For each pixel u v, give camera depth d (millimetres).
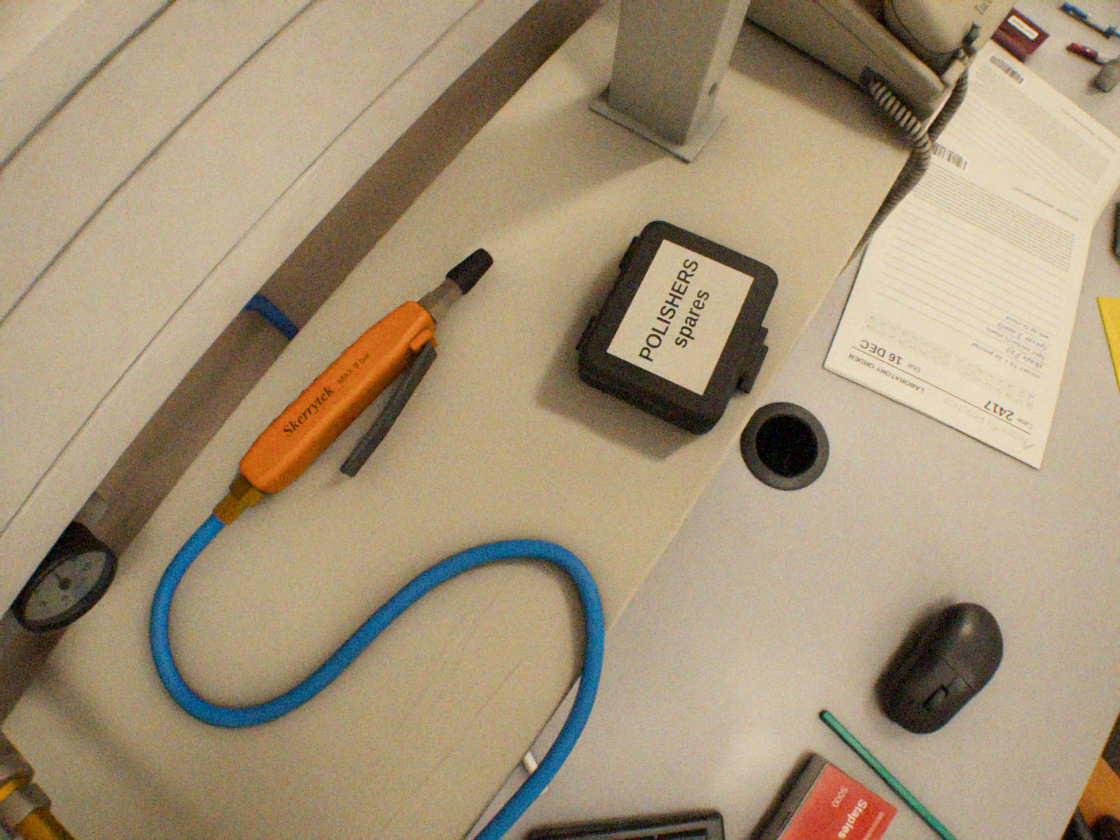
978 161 595
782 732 456
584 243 322
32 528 174
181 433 305
